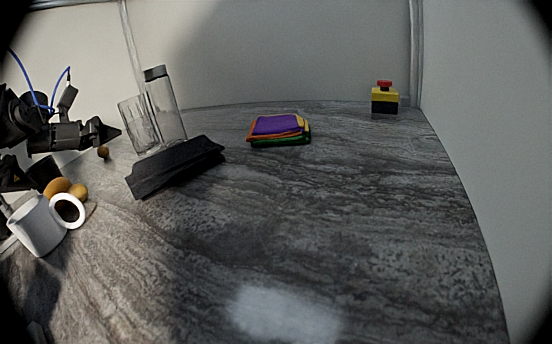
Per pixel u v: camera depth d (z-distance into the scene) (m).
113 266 0.185
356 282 0.153
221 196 0.281
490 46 0.134
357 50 0.510
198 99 0.824
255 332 0.128
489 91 0.151
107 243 0.218
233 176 0.321
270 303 0.149
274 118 0.445
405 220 0.198
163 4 0.614
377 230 0.196
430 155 0.295
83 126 0.294
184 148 0.371
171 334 0.125
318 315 0.135
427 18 0.336
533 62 0.079
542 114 0.079
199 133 0.533
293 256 0.187
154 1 0.616
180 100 0.866
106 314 0.133
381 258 0.168
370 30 0.464
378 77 0.529
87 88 0.642
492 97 0.147
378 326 0.118
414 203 0.216
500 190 0.133
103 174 0.421
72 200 0.229
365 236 0.192
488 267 0.125
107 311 0.136
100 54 0.655
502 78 0.124
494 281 0.112
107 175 0.411
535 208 0.084
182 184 0.322
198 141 0.394
